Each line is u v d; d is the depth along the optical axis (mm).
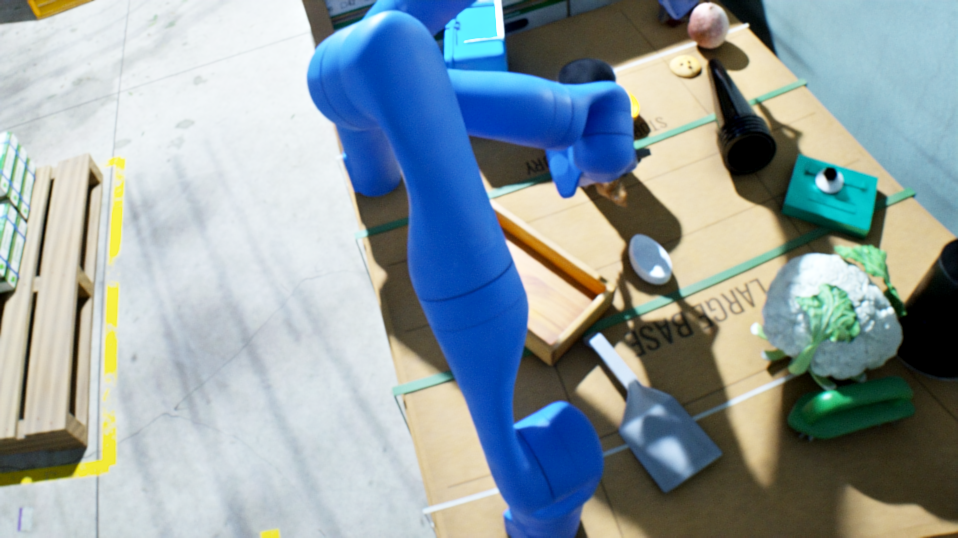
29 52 3797
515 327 563
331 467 1661
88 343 2138
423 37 569
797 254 949
